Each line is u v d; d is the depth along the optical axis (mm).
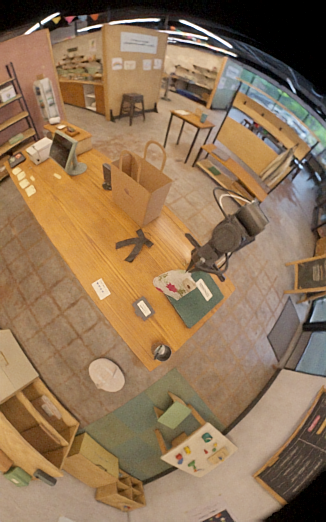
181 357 1578
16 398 1034
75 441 1229
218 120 2762
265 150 1113
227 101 2658
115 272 809
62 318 1658
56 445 940
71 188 920
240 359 1551
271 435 710
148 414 1438
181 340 743
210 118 2743
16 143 1601
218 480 626
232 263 1795
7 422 649
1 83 587
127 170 742
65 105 2792
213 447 895
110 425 1406
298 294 1712
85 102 2360
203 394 1478
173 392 1492
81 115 2552
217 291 770
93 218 871
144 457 1284
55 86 1183
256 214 261
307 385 793
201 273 789
